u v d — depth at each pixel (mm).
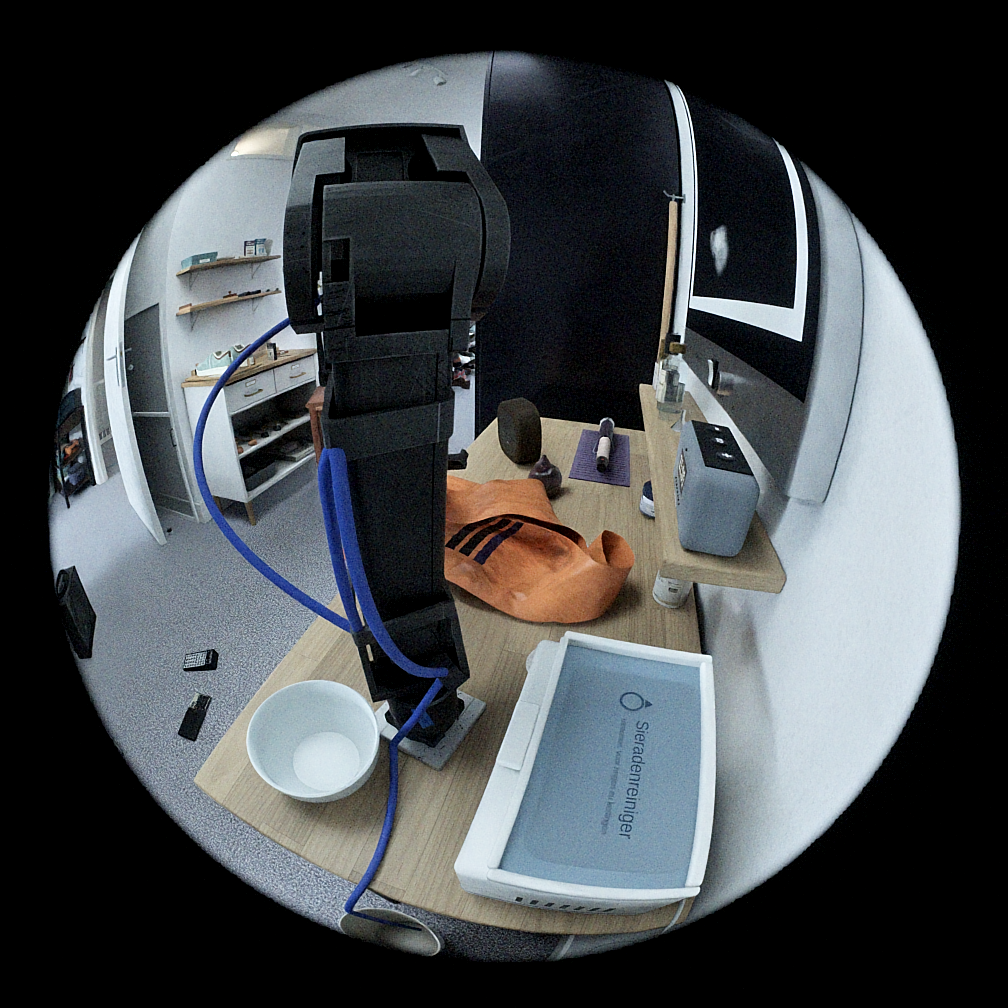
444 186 132
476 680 408
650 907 156
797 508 293
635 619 489
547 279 1164
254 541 1865
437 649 310
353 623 241
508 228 141
